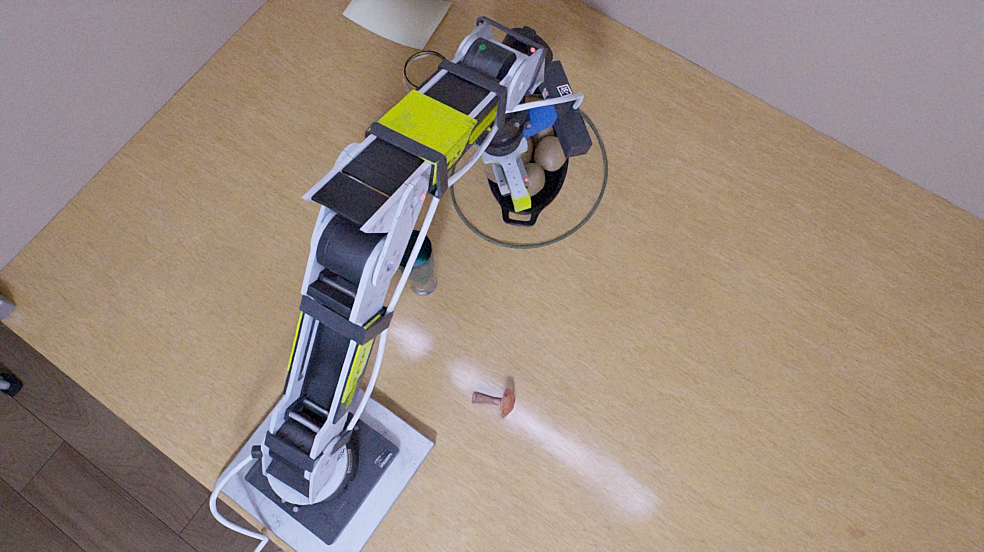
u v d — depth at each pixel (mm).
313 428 645
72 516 1561
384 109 982
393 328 873
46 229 921
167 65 947
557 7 1041
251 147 962
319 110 982
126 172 949
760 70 937
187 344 867
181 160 955
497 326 873
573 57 1011
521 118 696
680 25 958
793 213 925
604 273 897
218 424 833
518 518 796
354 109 982
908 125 862
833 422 831
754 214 924
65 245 913
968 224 918
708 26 928
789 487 806
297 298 887
